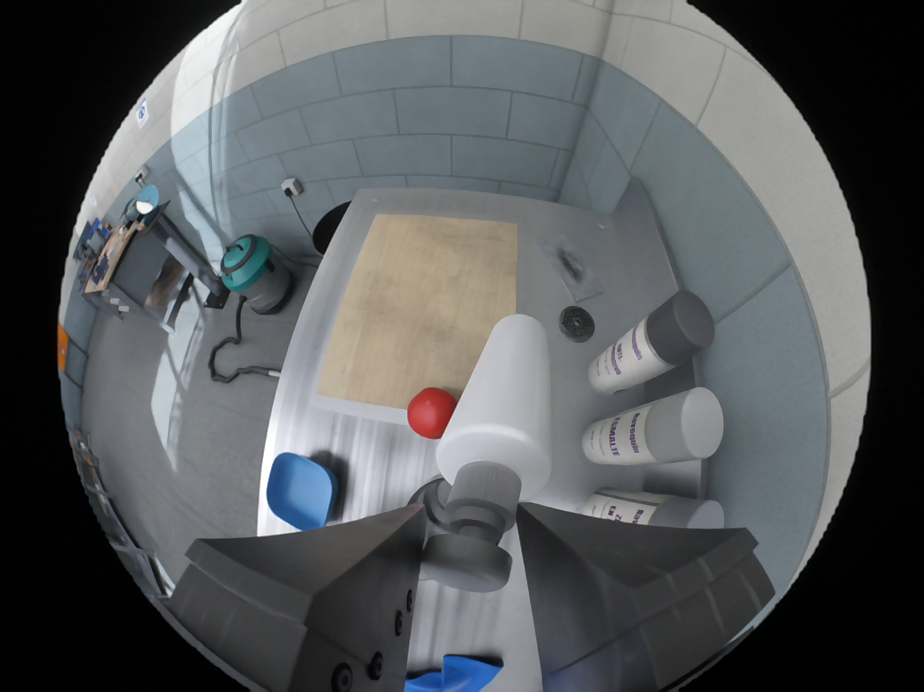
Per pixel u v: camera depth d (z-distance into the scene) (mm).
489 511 100
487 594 264
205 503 939
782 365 133
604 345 403
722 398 220
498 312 414
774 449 123
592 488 322
